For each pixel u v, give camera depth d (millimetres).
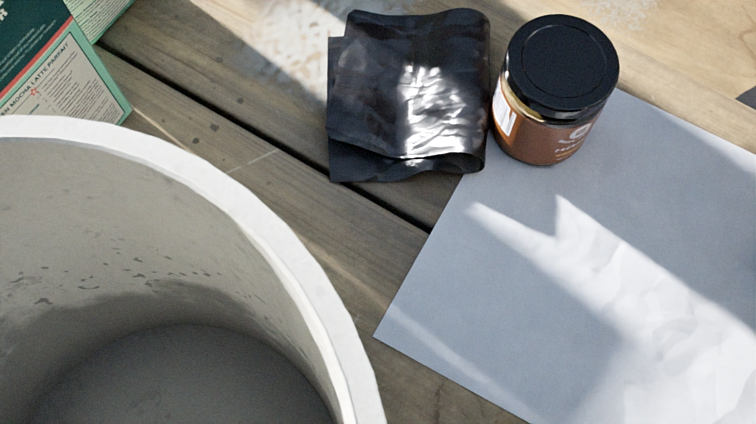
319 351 257
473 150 468
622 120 508
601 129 506
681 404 440
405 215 491
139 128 508
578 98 420
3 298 341
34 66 400
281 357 446
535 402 441
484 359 450
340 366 212
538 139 455
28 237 306
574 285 466
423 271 470
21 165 254
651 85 519
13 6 365
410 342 454
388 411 440
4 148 242
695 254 473
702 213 483
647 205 486
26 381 409
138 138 238
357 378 211
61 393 438
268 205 487
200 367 444
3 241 302
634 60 526
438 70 498
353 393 209
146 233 308
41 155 247
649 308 461
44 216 293
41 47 397
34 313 369
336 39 528
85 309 393
